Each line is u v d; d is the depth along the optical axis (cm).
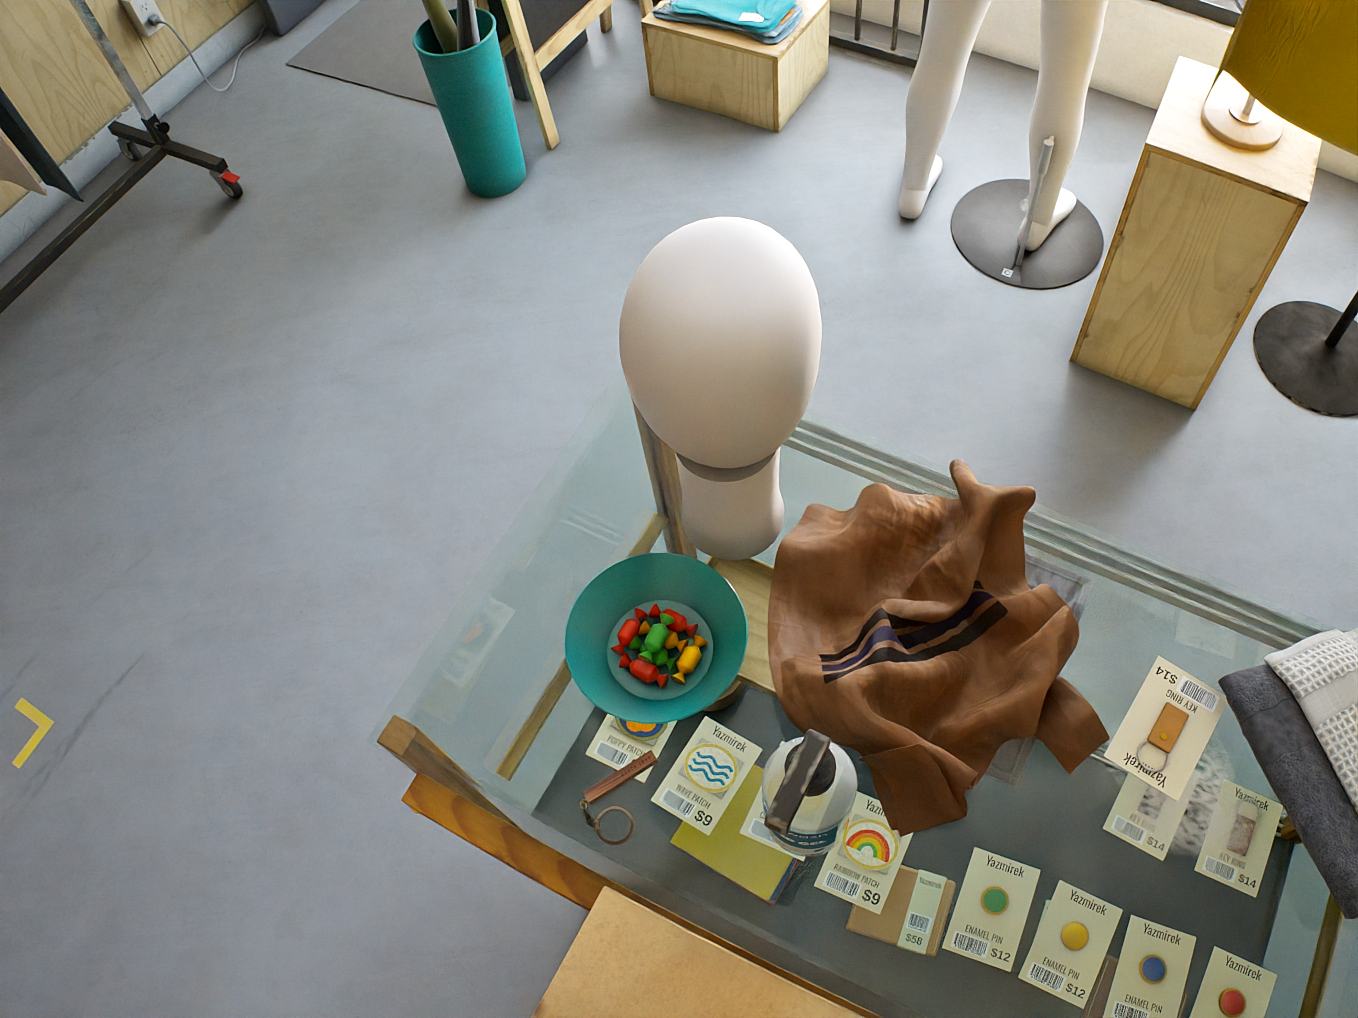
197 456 207.2
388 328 224.6
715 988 70.5
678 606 84.8
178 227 244.8
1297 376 214.0
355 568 193.2
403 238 239.5
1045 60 191.3
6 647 183.7
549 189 247.1
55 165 200.3
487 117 224.7
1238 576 191.0
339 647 184.6
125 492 202.7
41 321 229.2
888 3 275.5
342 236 240.6
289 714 177.6
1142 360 207.0
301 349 222.0
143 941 155.7
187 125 267.2
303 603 189.3
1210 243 174.7
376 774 172.1
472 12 201.1
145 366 220.7
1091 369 216.7
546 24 234.1
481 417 211.4
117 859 162.8
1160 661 82.1
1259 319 223.7
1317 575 190.9
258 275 234.6
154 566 193.4
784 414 68.5
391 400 214.0
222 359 221.1
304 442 208.7
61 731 174.9
